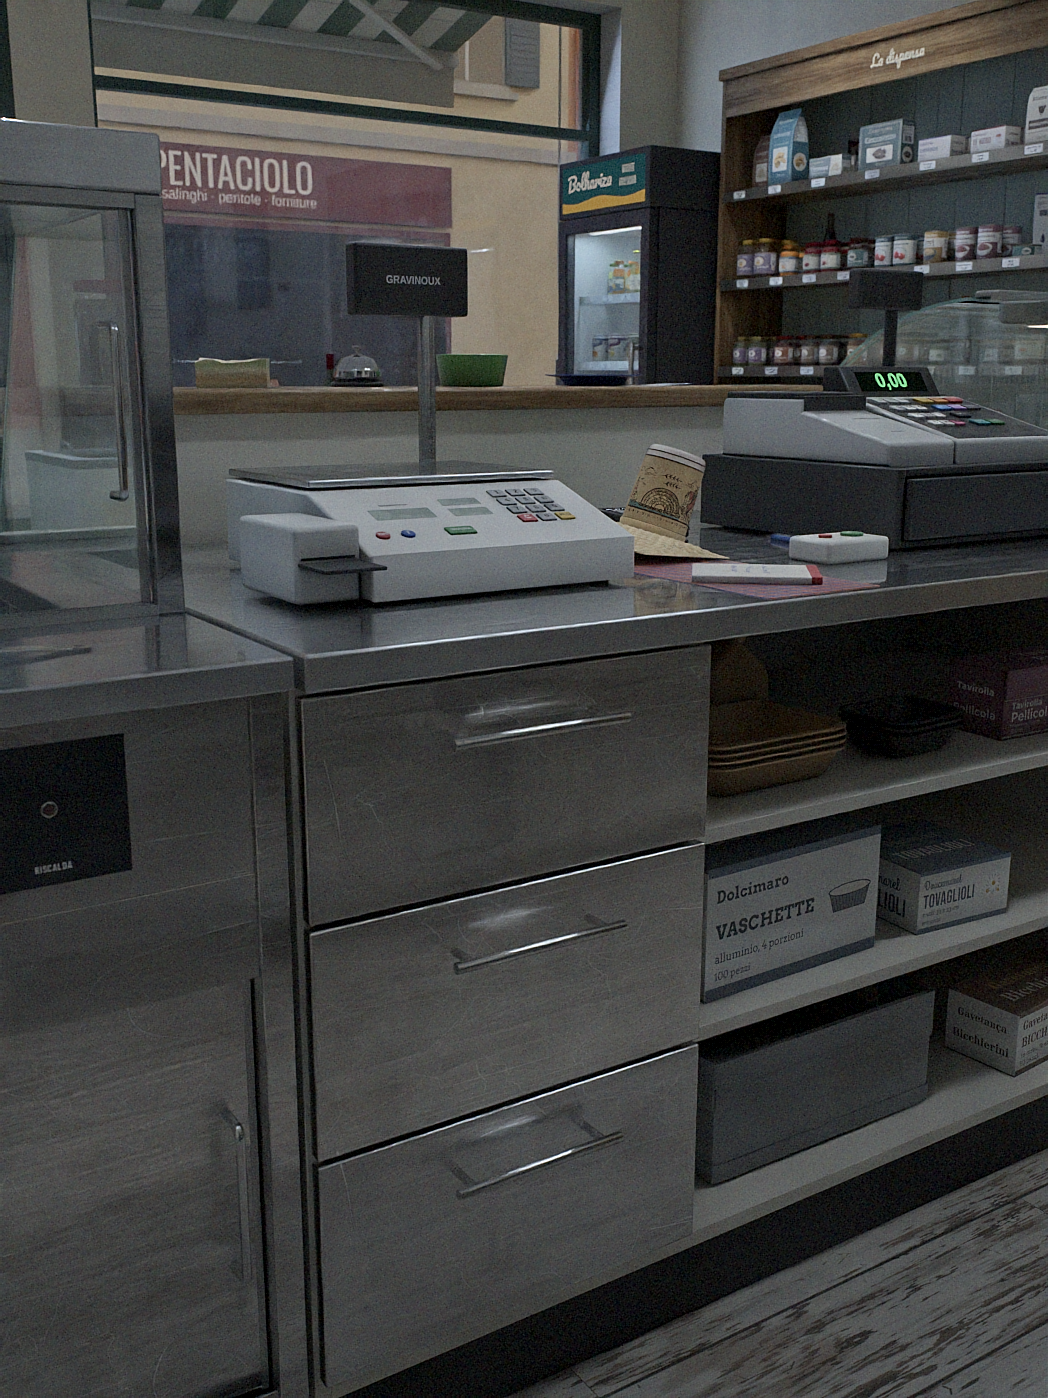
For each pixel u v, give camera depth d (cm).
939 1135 188.6
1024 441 203.6
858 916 179.9
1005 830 229.9
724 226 529.8
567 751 139.0
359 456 209.1
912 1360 164.2
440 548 146.7
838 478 195.2
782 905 171.0
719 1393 158.9
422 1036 136.0
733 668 185.7
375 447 210.2
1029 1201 195.8
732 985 168.5
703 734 148.5
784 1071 177.4
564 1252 151.9
